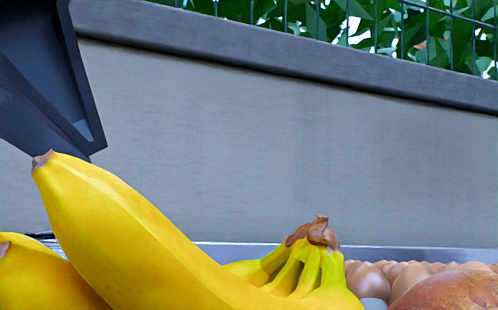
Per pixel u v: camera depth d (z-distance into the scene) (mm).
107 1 912
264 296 320
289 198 1070
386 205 1180
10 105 399
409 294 473
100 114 911
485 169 1327
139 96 943
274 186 1056
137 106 940
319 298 354
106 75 919
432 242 1235
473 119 1317
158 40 950
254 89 1047
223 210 1004
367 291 669
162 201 952
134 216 279
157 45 950
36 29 365
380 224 1170
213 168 999
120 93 928
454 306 444
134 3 933
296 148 1083
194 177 981
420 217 1223
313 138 1103
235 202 1016
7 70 347
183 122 977
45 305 285
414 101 1234
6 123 394
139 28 935
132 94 937
